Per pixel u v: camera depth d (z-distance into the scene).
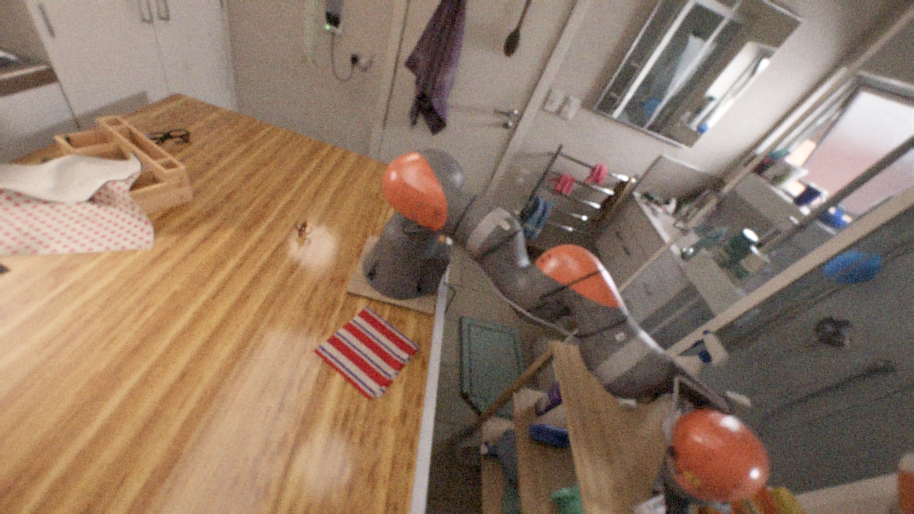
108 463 0.576
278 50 1.903
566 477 1.092
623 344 0.612
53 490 0.534
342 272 1.044
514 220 0.770
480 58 1.867
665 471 0.626
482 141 2.187
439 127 2.127
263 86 2.041
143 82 1.419
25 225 0.818
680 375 0.606
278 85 2.031
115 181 0.897
